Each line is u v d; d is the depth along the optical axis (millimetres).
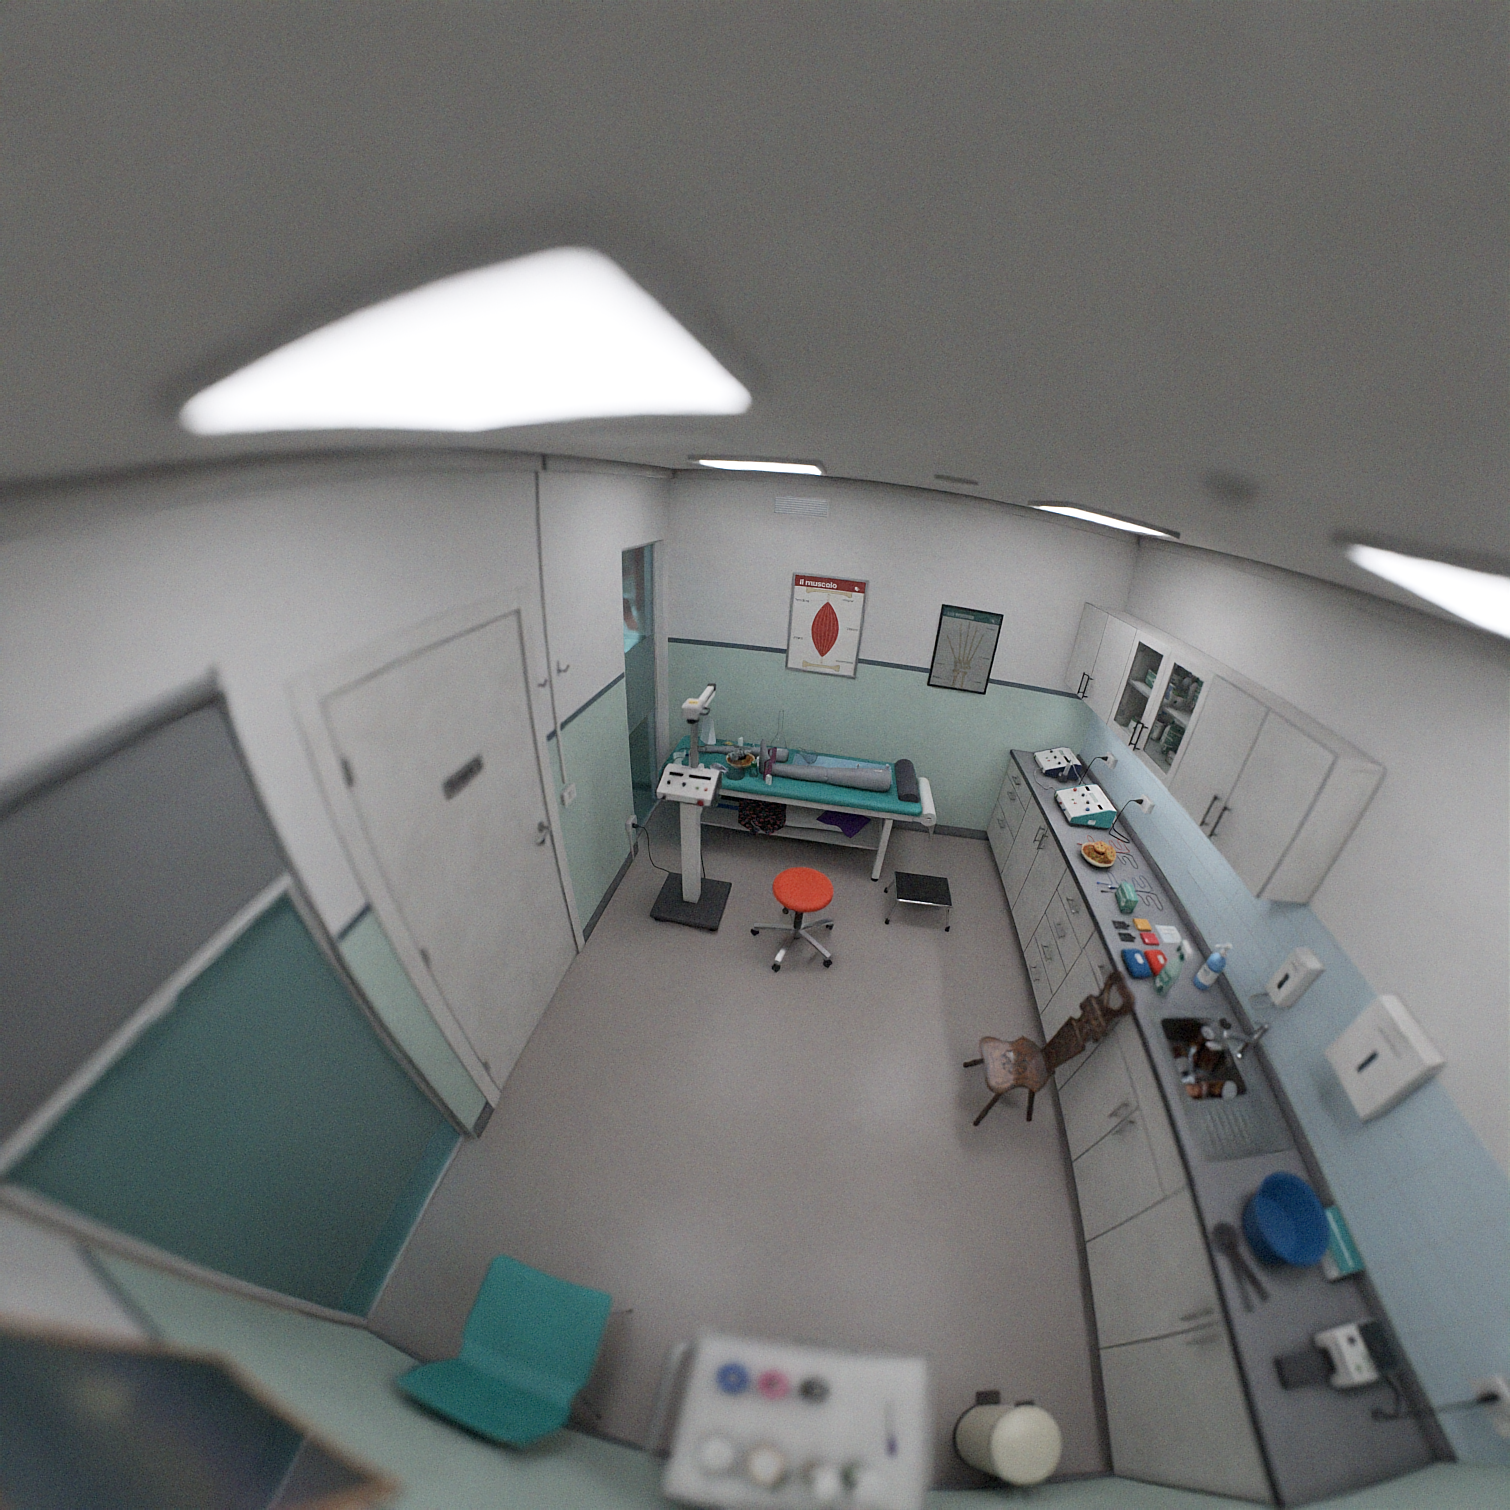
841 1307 1418
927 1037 2603
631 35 74
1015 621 3369
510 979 2199
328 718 1113
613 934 3136
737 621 3735
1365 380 160
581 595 2441
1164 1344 838
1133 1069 1638
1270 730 1443
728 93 105
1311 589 1419
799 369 564
